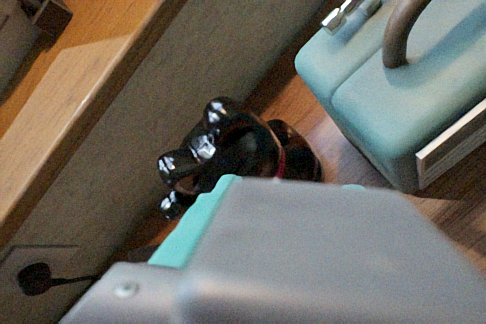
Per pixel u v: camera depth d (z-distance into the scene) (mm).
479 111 164
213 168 245
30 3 291
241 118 227
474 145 260
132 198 456
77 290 527
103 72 271
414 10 144
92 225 442
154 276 65
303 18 422
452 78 162
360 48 188
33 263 408
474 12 163
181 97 385
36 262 410
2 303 436
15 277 405
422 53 171
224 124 223
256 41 399
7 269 388
